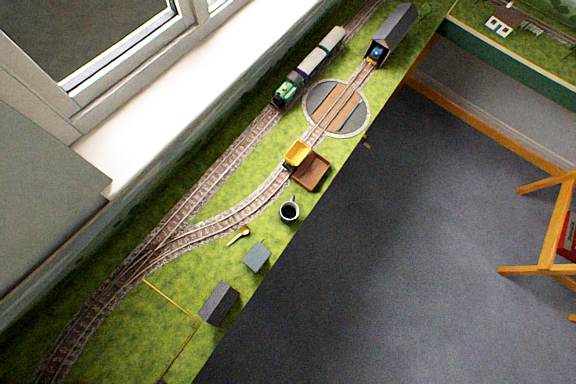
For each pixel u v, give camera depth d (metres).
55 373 0.771
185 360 0.823
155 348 0.822
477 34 1.534
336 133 1.164
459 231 2.053
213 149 1.061
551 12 1.644
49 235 0.699
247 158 1.070
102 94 0.790
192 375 0.814
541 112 2.099
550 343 1.876
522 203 2.220
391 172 2.134
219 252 0.939
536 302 1.957
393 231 1.973
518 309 1.920
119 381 0.786
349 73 1.292
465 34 1.565
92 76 0.753
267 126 1.127
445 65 2.222
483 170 2.273
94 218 0.764
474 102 2.322
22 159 0.523
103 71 0.763
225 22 1.024
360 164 2.116
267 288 1.720
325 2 1.232
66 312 0.821
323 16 1.315
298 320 1.685
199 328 0.855
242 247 0.956
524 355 1.823
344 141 1.162
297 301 1.721
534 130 2.228
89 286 0.850
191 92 0.903
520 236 2.116
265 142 1.105
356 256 1.872
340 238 1.898
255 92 1.173
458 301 1.874
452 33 1.597
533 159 1.953
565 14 1.622
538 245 2.113
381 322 1.754
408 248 1.947
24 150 0.516
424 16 1.412
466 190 2.183
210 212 0.980
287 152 1.015
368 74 1.302
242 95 1.083
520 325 1.885
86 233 0.769
